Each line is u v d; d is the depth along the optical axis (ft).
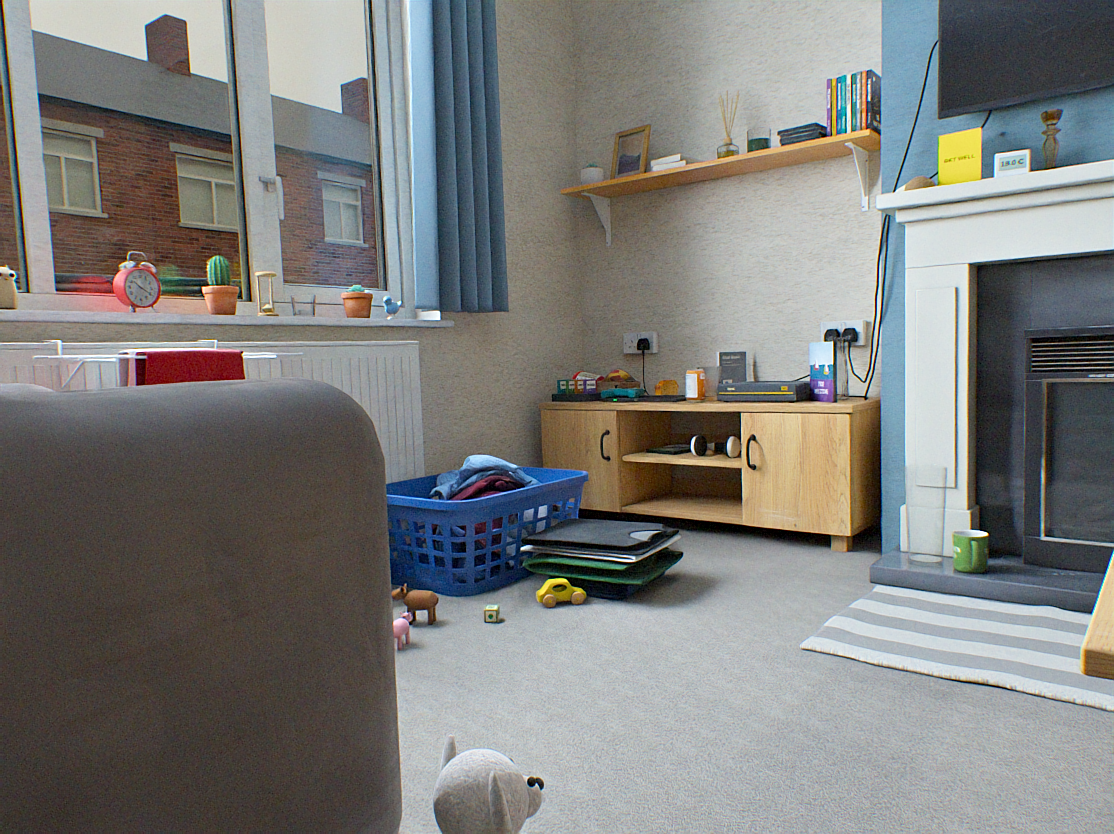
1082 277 6.832
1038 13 6.745
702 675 5.226
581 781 3.976
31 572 1.925
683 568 7.839
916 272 7.302
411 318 9.467
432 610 6.417
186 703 2.231
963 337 7.115
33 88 6.348
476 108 9.024
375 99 9.107
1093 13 6.525
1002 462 7.308
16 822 1.915
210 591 2.278
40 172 6.395
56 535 1.965
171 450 2.215
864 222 9.051
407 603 6.422
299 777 2.524
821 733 4.388
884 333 7.920
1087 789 3.772
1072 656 5.291
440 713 4.799
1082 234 6.534
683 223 10.402
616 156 10.466
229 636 2.327
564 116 11.063
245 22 7.744
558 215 11.003
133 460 2.131
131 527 2.104
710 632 6.022
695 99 10.159
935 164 7.524
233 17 7.695
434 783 4.008
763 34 9.568
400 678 5.353
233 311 7.237
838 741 4.294
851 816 3.608
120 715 2.094
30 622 1.926
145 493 2.135
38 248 6.392
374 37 9.050
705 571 7.704
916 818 3.578
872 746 4.229
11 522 1.892
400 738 4.500
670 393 10.132
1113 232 6.412
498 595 7.156
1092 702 4.587
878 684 5.000
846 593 6.867
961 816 3.584
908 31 7.571
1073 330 6.527
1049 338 6.799
